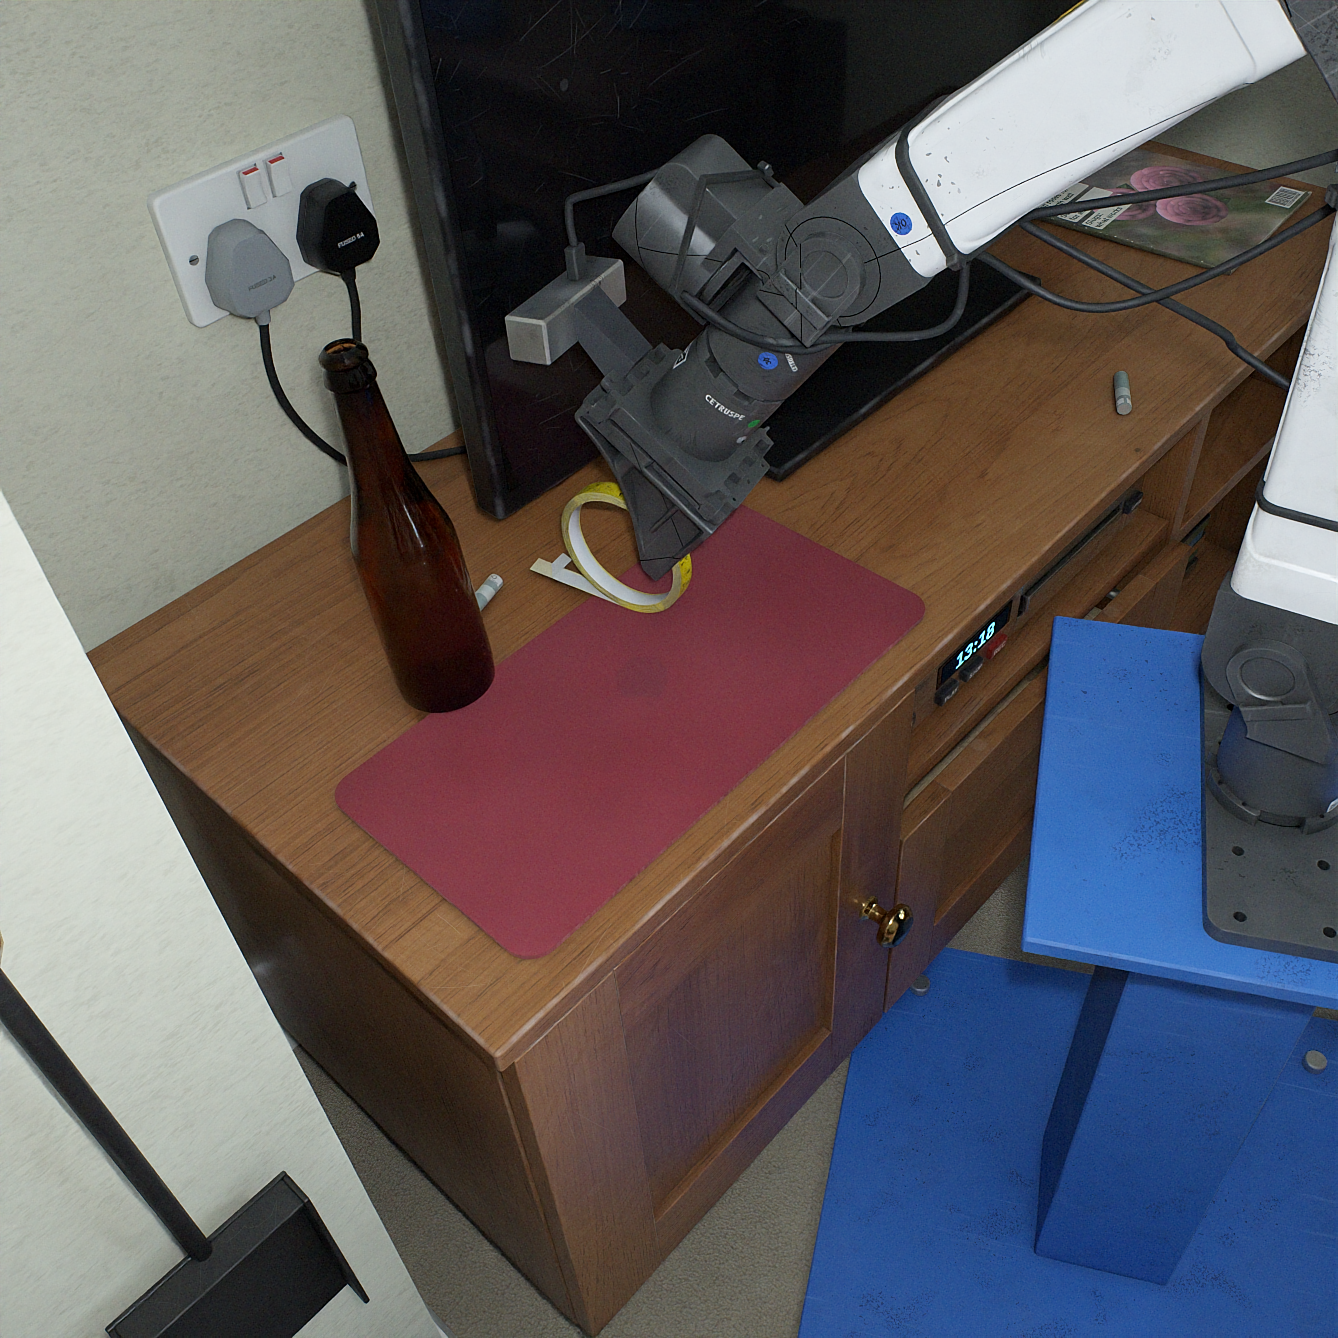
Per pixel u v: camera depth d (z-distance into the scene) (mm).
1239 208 1174
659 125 778
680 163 627
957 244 562
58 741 417
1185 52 471
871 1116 1137
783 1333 1030
